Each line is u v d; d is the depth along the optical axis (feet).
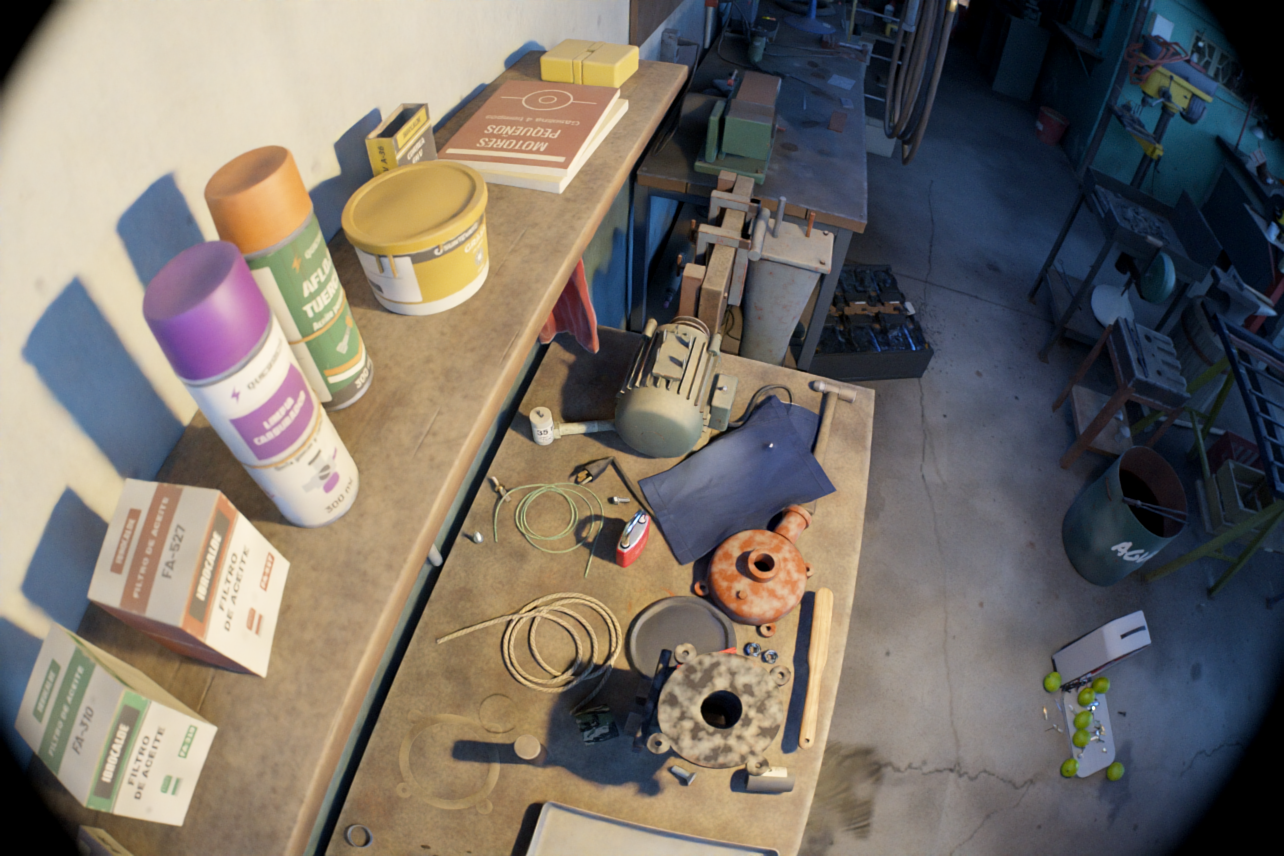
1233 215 9.184
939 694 5.419
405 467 1.389
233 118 1.295
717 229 4.247
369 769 2.608
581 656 3.028
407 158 1.799
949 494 6.832
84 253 0.965
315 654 1.113
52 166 0.793
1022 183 11.396
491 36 2.462
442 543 3.499
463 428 1.456
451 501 1.410
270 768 0.953
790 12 9.249
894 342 7.606
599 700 2.910
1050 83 13.592
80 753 0.630
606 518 3.524
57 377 0.963
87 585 1.107
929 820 4.616
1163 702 4.950
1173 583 5.901
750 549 3.230
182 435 1.419
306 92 1.534
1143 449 5.690
